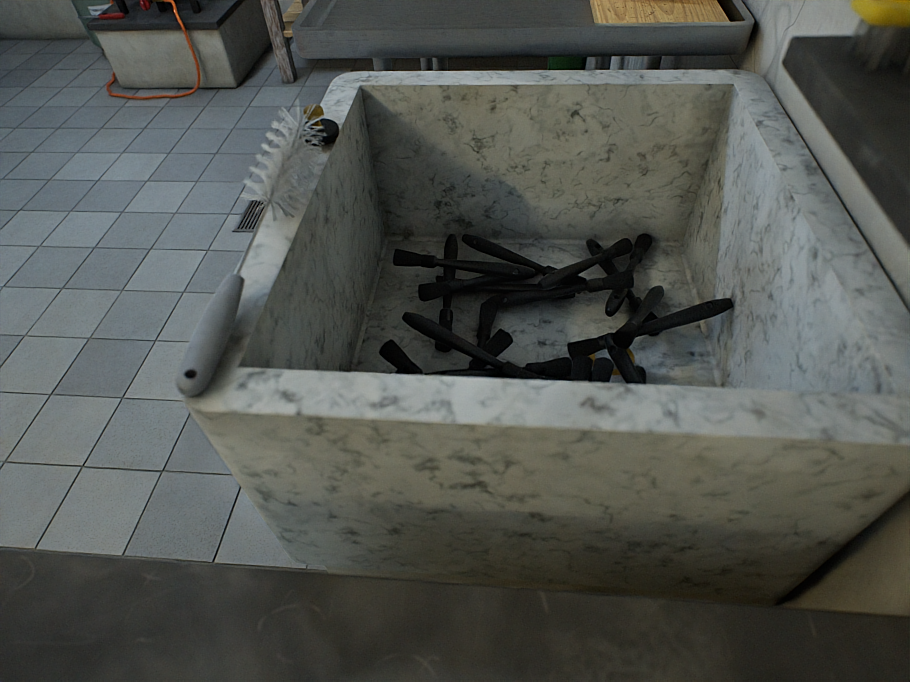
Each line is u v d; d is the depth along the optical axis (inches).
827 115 12.94
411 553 22.43
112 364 61.70
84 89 108.57
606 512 18.36
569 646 15.04
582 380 26.75
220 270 71.40
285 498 19.64
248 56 109.68
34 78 112.94
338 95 28.37
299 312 21.75
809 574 21.04
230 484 51.46
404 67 109.25
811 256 19.88
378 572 25.51
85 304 68.26
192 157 90.08
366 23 33.61
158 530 48.84
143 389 59.20
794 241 21.10
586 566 21.88
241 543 47.75
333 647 15.27
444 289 30.25
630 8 31.32
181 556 47.22
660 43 29.35
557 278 29.50
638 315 27.84
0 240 77.56
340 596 16.14
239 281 18.14
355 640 15.36
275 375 16.54
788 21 25.92
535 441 15.56
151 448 54.36
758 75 27.90
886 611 18.00
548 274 29.56
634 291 32.22
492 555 21.87
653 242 34.82
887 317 17.04
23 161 91.45
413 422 15.37
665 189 32.08
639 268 33.48
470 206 34.06
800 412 14.96
